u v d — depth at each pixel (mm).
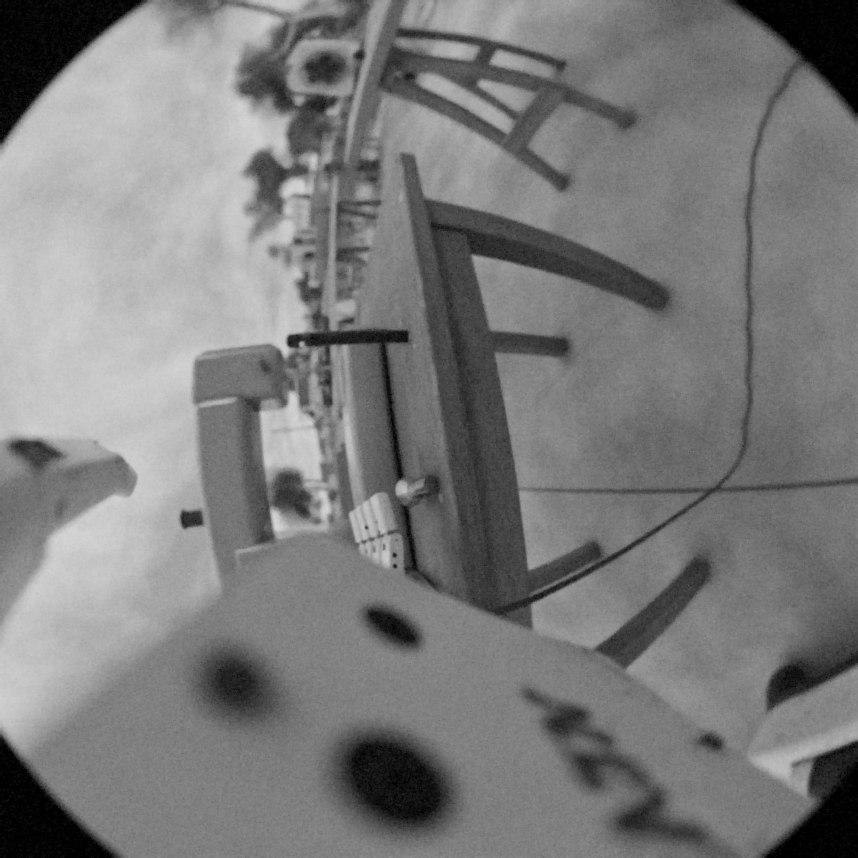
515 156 612
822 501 250
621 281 484
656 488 678
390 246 326
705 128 253
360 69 385
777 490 357
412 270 258
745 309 379
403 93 391
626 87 352
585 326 848
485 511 299
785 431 337
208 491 305
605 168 580
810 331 248
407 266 270
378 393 372
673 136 342
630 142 462
